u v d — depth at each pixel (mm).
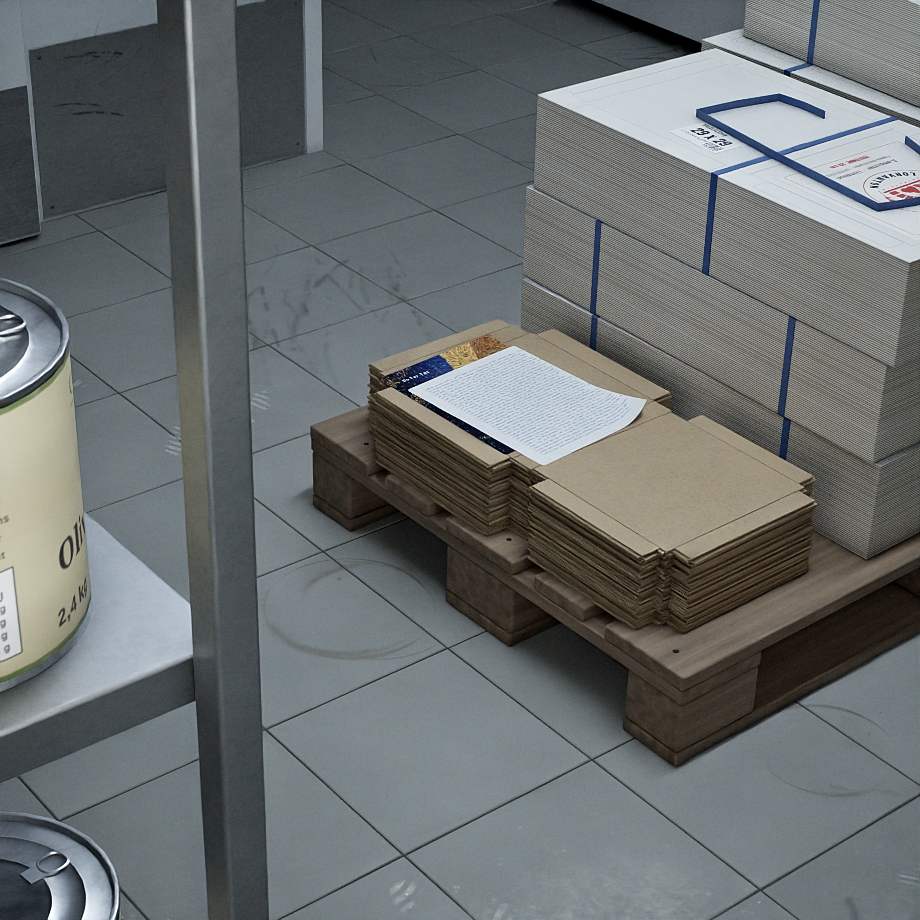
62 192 3960
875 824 2470
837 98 2979
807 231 2605
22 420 884
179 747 2564
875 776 2549
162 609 997
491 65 4831
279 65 4164
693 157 2761
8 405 873
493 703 2661
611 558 2559
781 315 2693
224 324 859
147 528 3010
